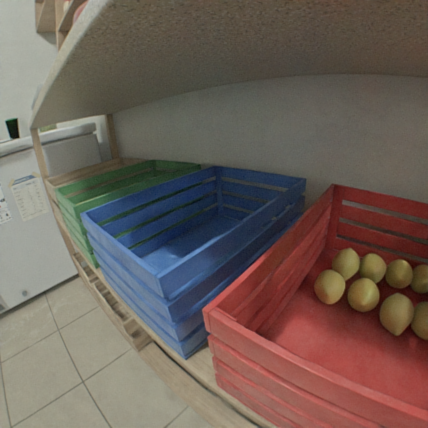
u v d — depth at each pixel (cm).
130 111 89.3
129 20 12.7
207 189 63.4
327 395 10.7
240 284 19.4
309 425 13.6
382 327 27.0
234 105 55.0
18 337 71.1
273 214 37.2
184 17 13.8
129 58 22.3
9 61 92.7
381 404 7.9
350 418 10.0
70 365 63.7
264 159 55.6
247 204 60.8
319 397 12.1
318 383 10.9
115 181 75.2
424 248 32.7
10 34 85.5
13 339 69.4
